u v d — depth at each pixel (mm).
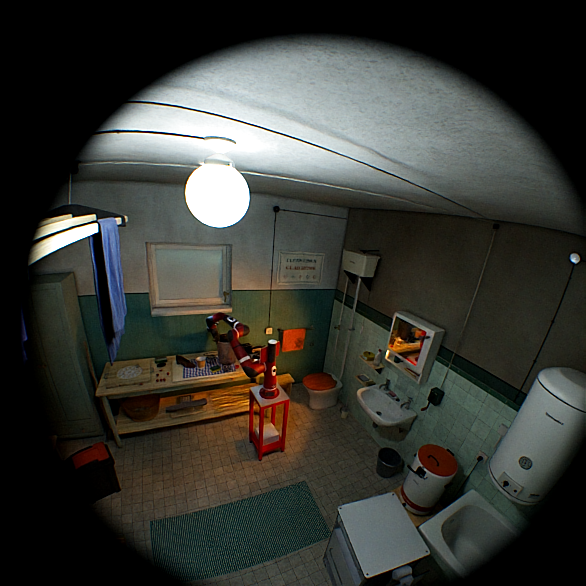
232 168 755
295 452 2940
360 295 3309
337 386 3570
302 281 3482
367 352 3137
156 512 2043
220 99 438
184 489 2312
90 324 2495
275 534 2060
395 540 1378
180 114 518
